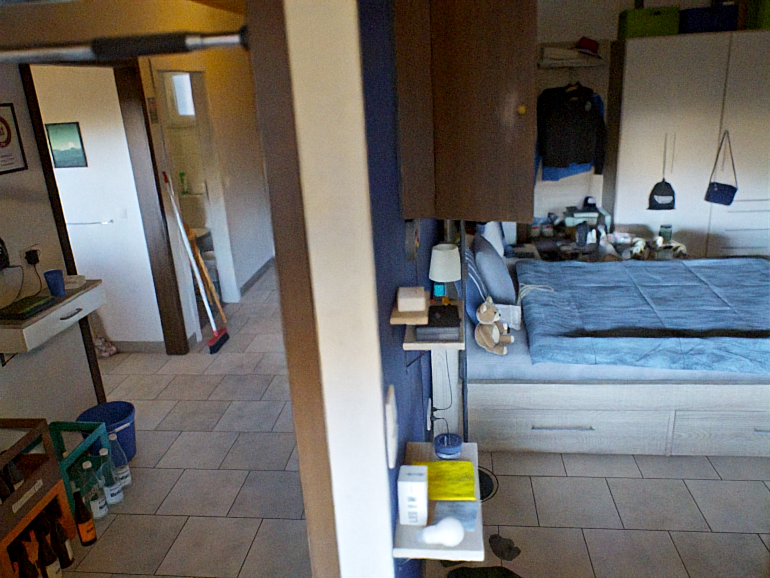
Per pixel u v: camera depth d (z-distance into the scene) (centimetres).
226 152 528.1
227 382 394.9
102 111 394.1
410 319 137.3
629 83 516.3
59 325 270.7
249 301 543.5
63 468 261.0
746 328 294.8
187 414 358.5
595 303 337.3
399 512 145.7
